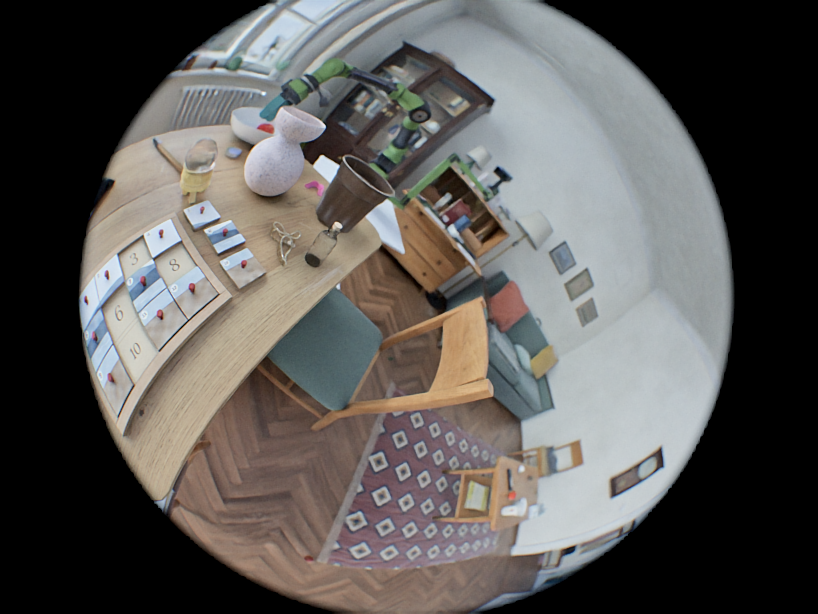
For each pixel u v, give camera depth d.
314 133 0.278
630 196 1.218
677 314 0.933
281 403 0.741
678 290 0.884
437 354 1.876
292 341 0.532
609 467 0.794
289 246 0.343
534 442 1.947
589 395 1.788
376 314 1.583
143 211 0.098
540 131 1.338
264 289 0.270
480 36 0.734
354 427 0.929
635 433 0.800
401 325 1.733
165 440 0.054
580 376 2.121
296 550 0.234
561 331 2.453
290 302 0.297
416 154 1.542
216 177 0.258
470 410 1.740
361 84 1.200
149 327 0.093
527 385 2.039
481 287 2.136
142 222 0.099
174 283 0.141
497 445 1.705
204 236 0.211
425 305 2.225
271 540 0.213
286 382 0.820
